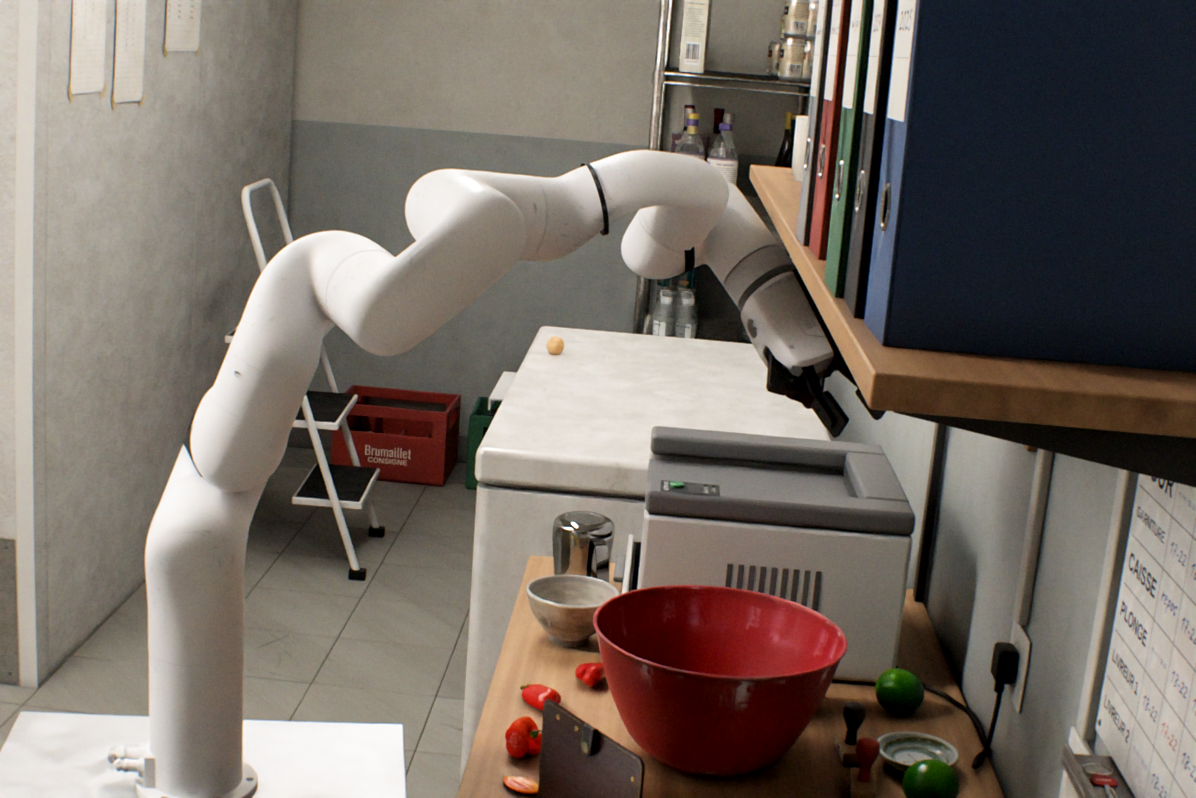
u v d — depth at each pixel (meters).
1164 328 0.867
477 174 1.516
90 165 3.602
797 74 4.174
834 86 1.209
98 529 3.878
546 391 3.075
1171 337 0.868
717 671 1.865
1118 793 1.249
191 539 1.461
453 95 5.457
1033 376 0.822
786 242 1.454
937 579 2.252
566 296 5.589
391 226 5.571
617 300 5.581
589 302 5.588
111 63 3.669
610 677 1.704
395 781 1.629
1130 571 1.314
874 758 1.668
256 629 4.009
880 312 0.889
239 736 1.556
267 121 5.173
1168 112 0.841
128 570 4.139
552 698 1.833
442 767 3.335
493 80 5.438
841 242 1.033
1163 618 1.216
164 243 4.213
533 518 2.636
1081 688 1.468
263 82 5.072
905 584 1.959
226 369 1.466
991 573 1.905
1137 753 1.244
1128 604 1.310
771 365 1.601
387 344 1.427
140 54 3.858
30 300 3.328
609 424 2.849
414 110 5.476
